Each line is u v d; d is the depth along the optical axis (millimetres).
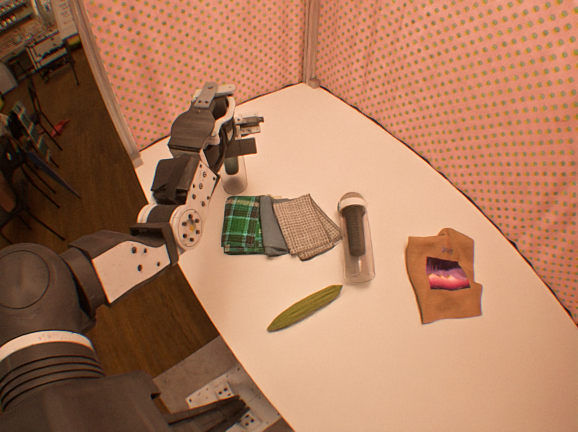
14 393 84
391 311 577
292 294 609
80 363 136
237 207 710
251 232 669
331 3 803
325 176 816
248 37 842
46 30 3585
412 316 566
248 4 735
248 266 649
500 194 650
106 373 1043
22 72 3866
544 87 385
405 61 714
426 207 751
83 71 3386
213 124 361
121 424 110
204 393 676
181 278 1399
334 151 880
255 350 532
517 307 543
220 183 799
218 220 725
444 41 565
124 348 1142
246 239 659
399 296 598
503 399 401
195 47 754
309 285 622
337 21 833
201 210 359
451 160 778
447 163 798
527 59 388
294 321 548
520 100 466
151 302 1308
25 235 1510
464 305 556
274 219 688
